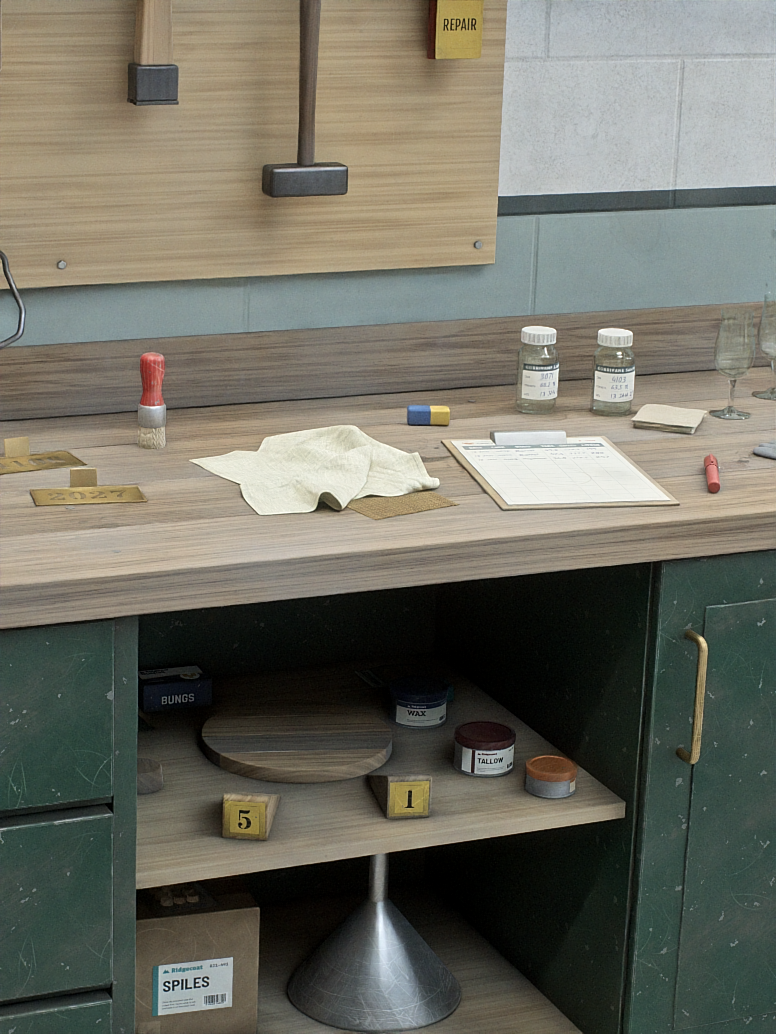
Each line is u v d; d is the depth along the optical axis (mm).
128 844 3062
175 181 3531
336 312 3708
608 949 3443
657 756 3311
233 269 3601
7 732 2939
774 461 3473
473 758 3417
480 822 3281
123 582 2921
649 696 3290
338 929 3599
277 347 3653
